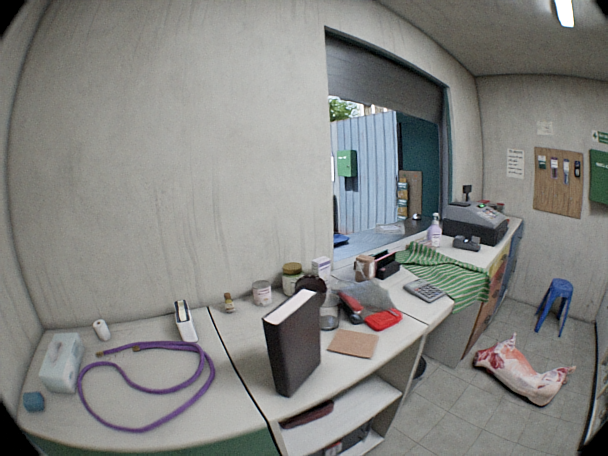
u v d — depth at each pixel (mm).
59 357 265
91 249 525
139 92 537
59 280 444
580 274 1091
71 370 270
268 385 446
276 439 366
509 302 1818
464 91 1686
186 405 341
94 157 495
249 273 859
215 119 702
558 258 1362
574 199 1154
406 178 2206
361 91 1179
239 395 408
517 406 677
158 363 460
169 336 582
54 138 381
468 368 1204
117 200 566
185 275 727
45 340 329
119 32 415
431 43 1323
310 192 947
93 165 498
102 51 404
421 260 1040
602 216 843
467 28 1012
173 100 610
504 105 1663
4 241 234
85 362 352
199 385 419
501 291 1541
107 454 137
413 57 1205
